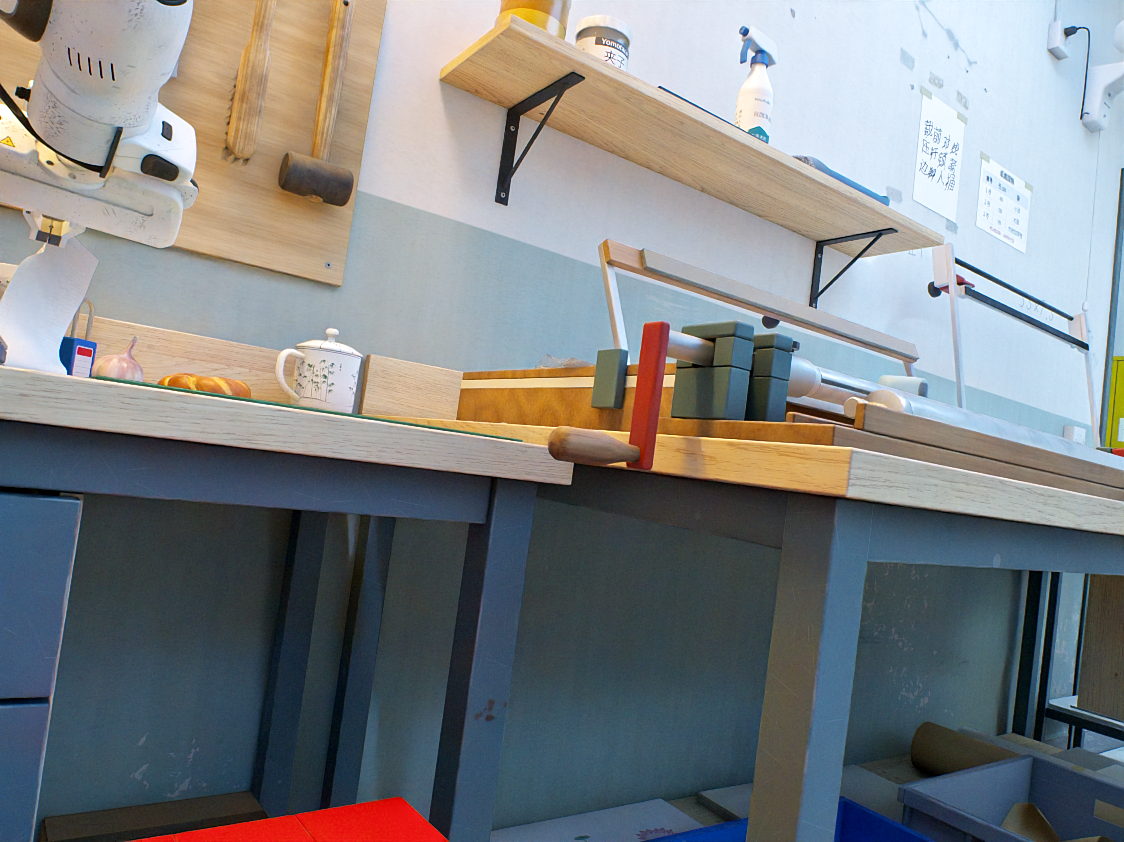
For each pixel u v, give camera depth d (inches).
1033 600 90.89
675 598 60.55
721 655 63.66
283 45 42.05
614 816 53.33
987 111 85.19
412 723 48.26
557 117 50.94
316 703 44.79
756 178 56.57
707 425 22.82
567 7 45.17
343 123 44.08
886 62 74.23
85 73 22.65
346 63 44.06
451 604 49.56
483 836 25.01
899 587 77.97
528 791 53.31
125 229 28.81
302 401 39.03
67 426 17.59
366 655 43.81
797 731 19.04
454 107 48.62
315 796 44.90
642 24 56.98
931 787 50.13
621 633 57.57
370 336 46.00
